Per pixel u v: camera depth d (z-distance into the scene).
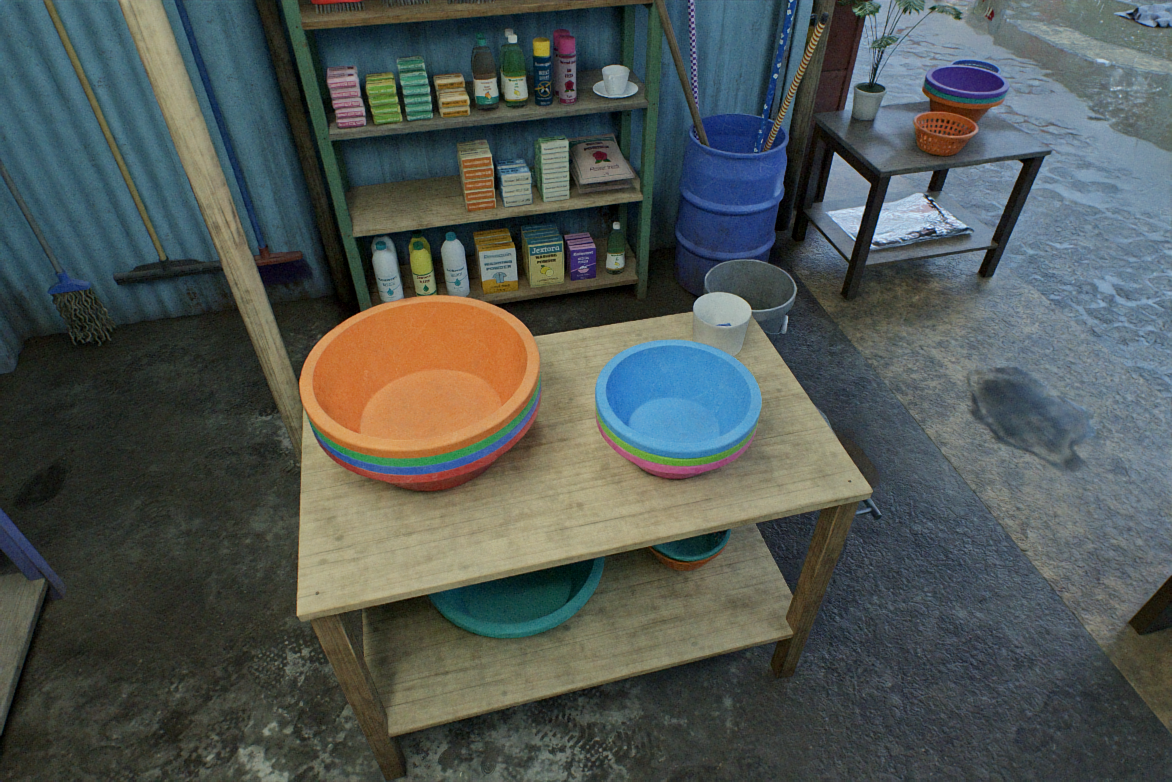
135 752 1.738
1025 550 2.145
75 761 1.724
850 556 2.130
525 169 2.614
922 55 5.135
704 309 1.686
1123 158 3.994
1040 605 2.016
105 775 1.701
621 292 3.072
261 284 1.418
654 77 2.444
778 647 1.818
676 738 1.759
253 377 2.691
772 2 2.717
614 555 1.870
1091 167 3.925
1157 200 3.661
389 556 1.272
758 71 2.881
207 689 1.847
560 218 3.096
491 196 2.614
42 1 2.195
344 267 2.938
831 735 1.764
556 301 3.027
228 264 1.354
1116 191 3.723
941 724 1.783
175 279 2.848
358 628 1.967
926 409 2.568
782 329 2.658
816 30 2.180
